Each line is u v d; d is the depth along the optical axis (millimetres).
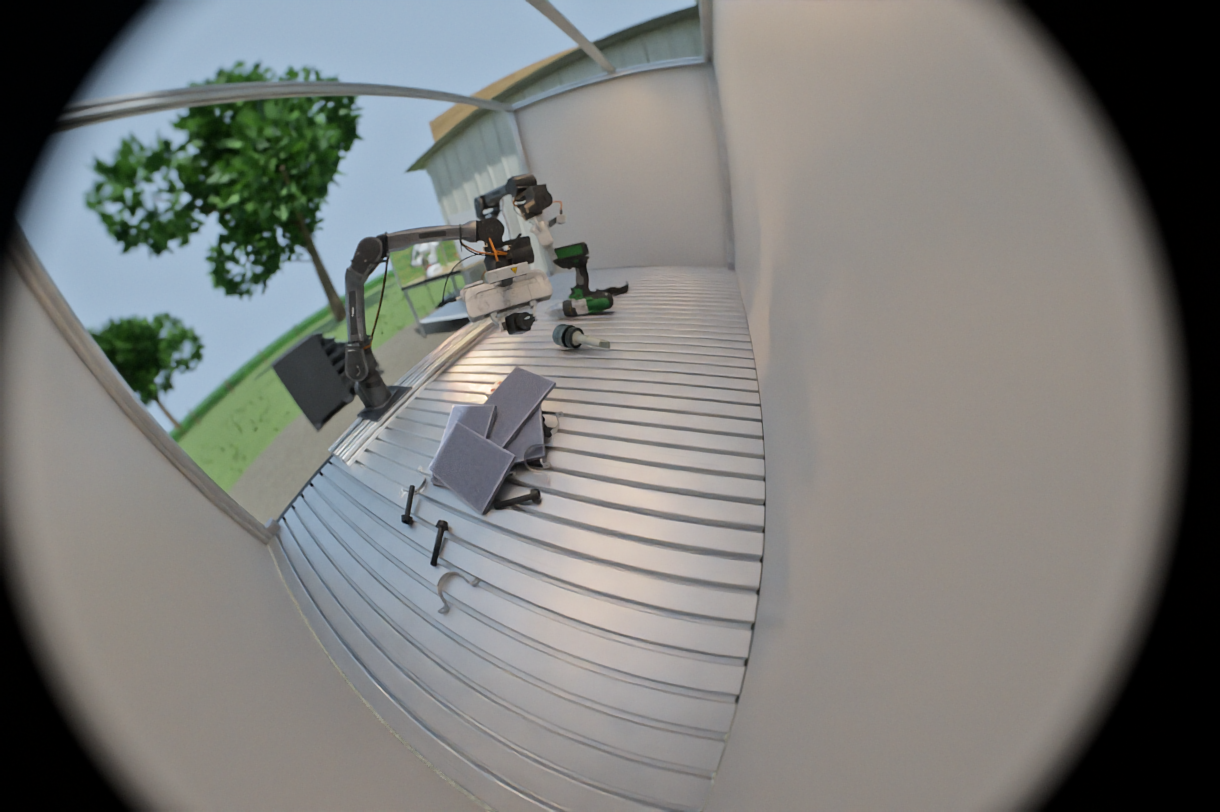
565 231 1299
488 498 404
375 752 118
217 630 99
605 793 122
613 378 606
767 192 308
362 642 252
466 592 312
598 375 623
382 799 70
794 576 171
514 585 315
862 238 100
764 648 173
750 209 489
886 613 60
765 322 439
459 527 392
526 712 202
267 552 362
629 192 1067
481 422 481
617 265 1340
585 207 1181
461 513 424
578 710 194
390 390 719
